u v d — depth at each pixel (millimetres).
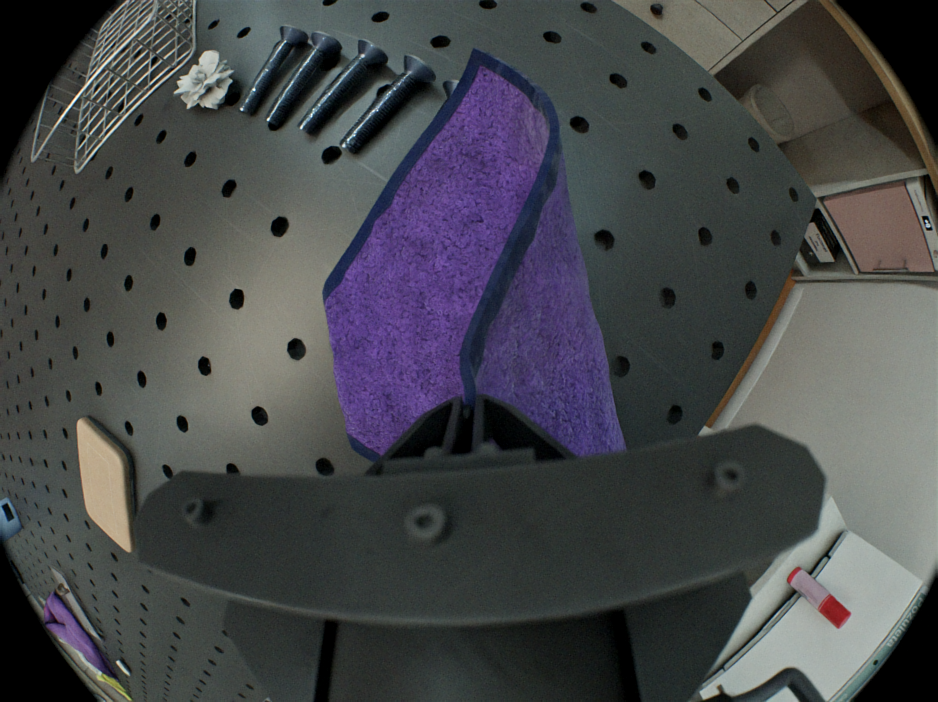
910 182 316
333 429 200
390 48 168
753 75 786
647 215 189
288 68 166
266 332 191
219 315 188
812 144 739
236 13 151
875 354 593
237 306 195
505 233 176
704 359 202
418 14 164
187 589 219
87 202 166
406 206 172
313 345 193
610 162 184
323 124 175
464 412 110
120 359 188
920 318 442
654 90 176
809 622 265
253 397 196
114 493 189
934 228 305
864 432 542
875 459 472
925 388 379
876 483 438
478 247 174
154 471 201
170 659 240
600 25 168
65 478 201
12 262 160
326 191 181
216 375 193
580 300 156
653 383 203
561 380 158
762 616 343
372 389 189
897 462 400
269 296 188
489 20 167
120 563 216
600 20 167
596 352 169
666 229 190
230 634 51
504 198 171
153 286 183
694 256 193
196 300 186
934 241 325
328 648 54
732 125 180
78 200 165
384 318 184
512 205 173
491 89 147
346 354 186
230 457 201
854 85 429
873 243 573
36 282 170
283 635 53
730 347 202
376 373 188
